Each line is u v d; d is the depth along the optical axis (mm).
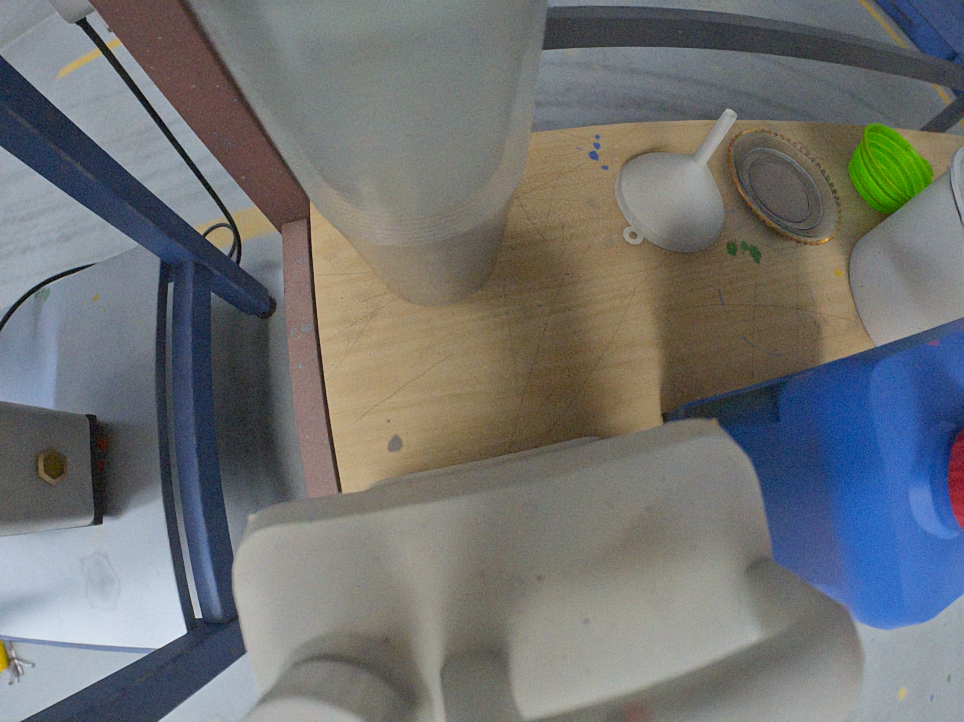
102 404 336
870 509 115
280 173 305
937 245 224
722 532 102
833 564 134
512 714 66
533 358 319
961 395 111
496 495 111
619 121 703
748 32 342
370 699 74
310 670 78
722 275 339
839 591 129
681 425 128
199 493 334
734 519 104
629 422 306
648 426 305
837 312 331
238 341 590
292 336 342
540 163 367
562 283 335
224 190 666
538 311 328
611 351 320
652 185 325
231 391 570
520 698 91
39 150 192
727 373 316
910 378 115
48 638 266
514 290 333
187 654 237
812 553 148
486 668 85
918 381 114
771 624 76
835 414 130
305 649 92
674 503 105
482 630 96
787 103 745
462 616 97
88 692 155
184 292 386
